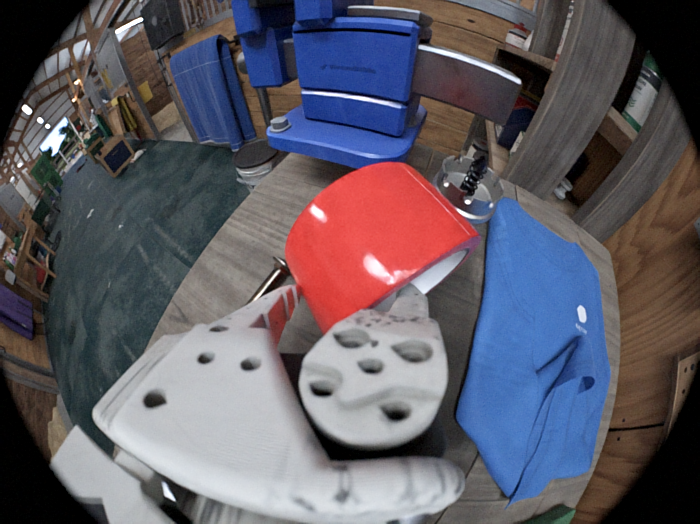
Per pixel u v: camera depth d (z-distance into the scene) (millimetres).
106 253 1245
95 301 1008
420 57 107
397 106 138
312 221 95
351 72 125
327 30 97
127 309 1013
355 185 91
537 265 185
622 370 103
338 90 144
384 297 78
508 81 89
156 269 1173
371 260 78
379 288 75
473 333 159
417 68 116
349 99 147
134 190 1657
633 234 143
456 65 100
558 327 150
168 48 778
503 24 354
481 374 129
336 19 89
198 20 546
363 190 89
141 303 1045
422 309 69
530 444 90
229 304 171
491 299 159
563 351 137
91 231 1409
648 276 98
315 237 93
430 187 98
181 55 753
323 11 80
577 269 182
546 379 115
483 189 151
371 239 80
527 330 151
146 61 1708
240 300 174
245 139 1472
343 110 159
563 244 202
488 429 102
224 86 962
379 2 493
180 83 980
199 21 555
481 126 791
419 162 261
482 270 187
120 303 1029
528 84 525
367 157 154
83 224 1496
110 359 812
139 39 1163
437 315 168
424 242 76
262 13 88
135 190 1654
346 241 84
